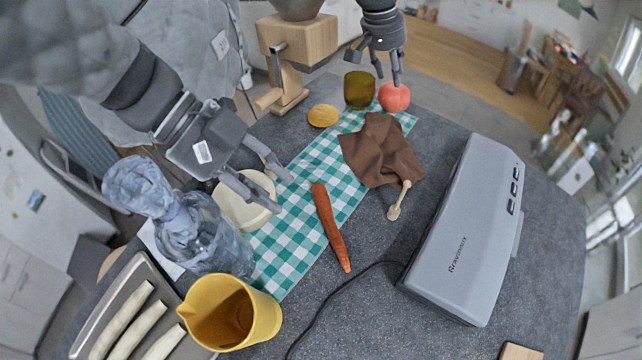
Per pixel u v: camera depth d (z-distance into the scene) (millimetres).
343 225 417
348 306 337
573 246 335
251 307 331
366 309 333
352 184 463
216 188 435
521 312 289
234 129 215
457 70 2445
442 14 3257
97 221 1153
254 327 203
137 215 1485
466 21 3060
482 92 2181
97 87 116
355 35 2739
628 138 1044
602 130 1528
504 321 288
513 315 290
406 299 336
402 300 336
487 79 2364
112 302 324
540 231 371
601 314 601
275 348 303
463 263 290
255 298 226
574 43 1980
